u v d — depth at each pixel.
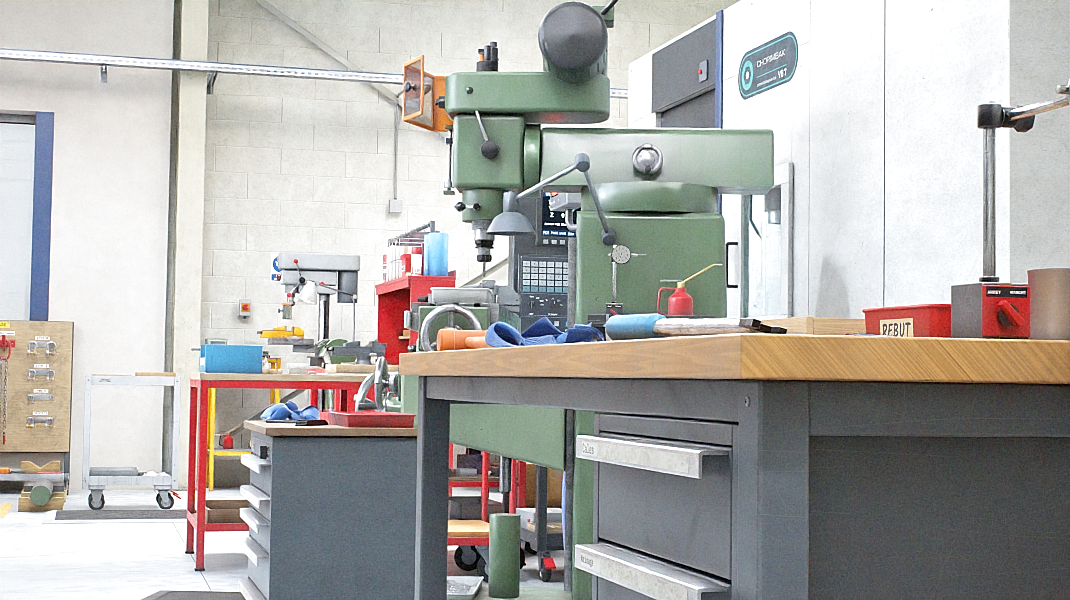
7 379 11.461
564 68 4.857
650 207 4.984
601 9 4.981
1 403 11.444
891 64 4.945
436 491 2.866
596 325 4.885
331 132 12.603
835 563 1.503
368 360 9.503
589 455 1.824
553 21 4.849
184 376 11.830
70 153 11.829
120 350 11.862
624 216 5.009
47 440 11.611
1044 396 1.517
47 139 11.786
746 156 5.099
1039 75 4.331
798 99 5.592
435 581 2.859
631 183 5.000
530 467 7.873
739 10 6.128
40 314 11.719
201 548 7.017
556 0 13.145
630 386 1.790
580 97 5.096
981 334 1.521
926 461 1.533
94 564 7.205
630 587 1.677
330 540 4.208
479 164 5.140
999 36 4.357
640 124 7.203
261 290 12.404
